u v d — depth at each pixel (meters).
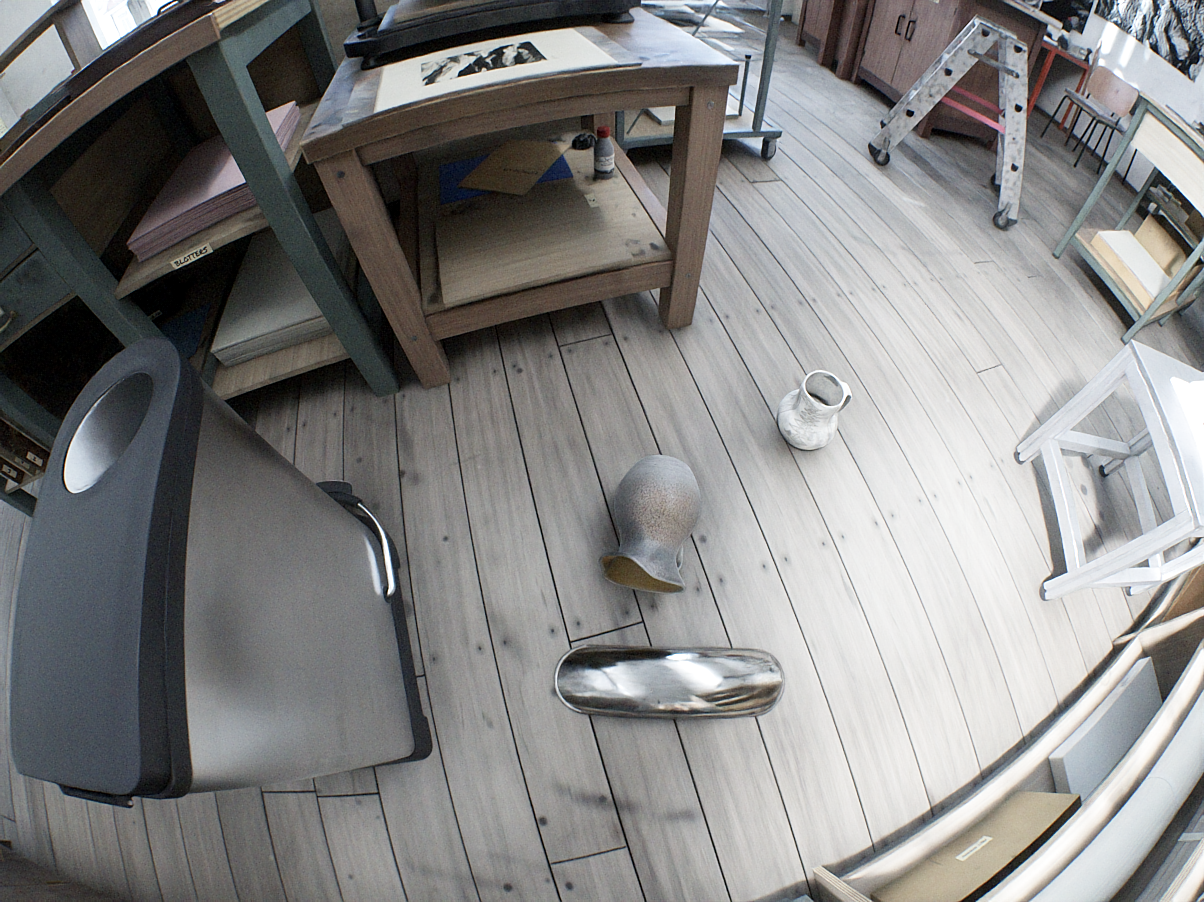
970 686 0.705
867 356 1.126
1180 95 1.111
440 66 0.641
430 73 0.624
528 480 0.996
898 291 1.251
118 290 0.626
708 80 0.633
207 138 0.934
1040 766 0.520
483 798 0.682
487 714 0.761
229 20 0.375
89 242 0.590
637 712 0.718
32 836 0.417
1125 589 0.724
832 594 0.838
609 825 0.654
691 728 0.735
